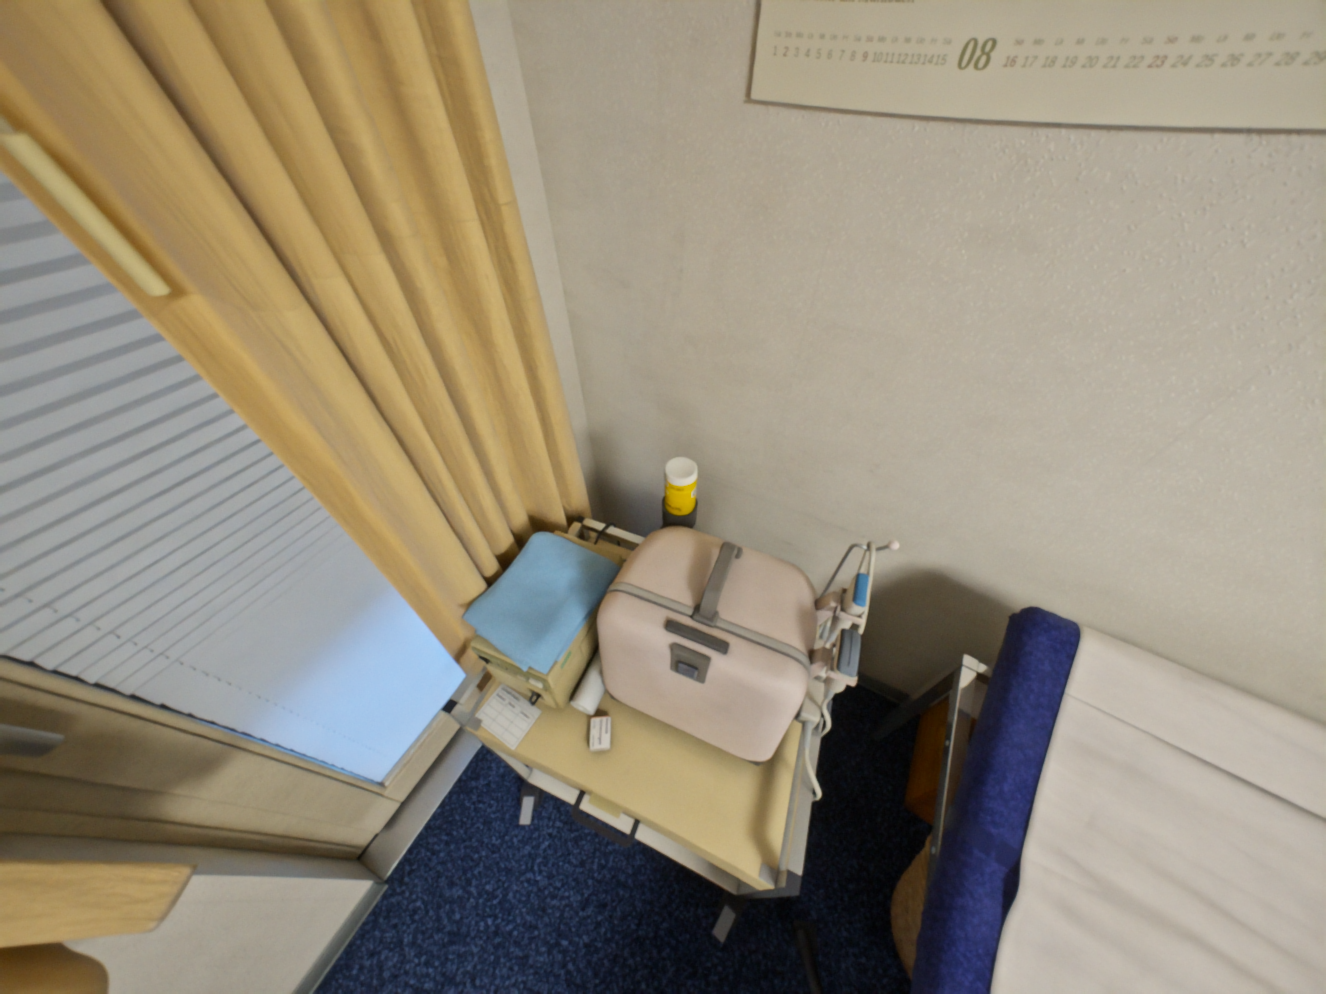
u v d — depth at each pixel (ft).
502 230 2.048
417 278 1.814
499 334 2.187
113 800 2.359
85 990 1.700
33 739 1.836
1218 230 1.780
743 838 2.448
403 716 3.892
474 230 1.862
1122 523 2.624
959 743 2.935
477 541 2.537
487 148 1.834
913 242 2.156
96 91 1.033
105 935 1.715
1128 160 1.752
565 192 2.775
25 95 1.113
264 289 1.312
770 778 2.616
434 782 4.423
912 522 3.252
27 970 1.614
